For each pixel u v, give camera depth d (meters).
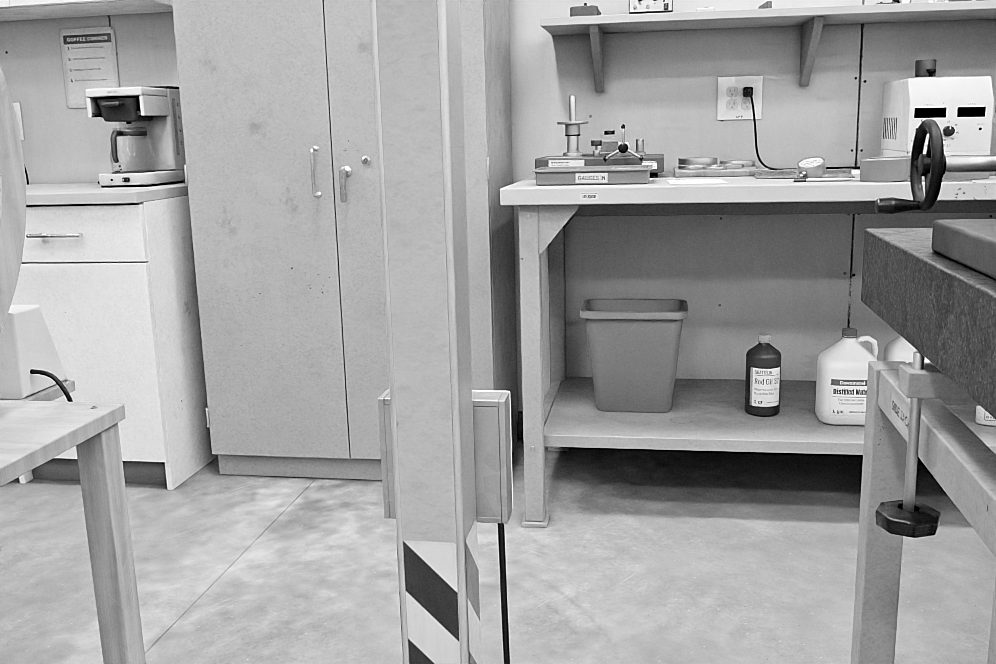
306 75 2.701
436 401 0.795
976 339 0.829
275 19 2.682
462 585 0.828
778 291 3.075
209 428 3.158
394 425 0.807
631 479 2.911
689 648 1.959
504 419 0.854
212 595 2.239
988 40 2.824
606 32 2.966
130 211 2.733
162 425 2.861
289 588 2.265
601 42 2.906
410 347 0.789
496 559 2.392
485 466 0.866
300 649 1.994
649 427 2.623
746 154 3.004
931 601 2.119
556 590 2.223
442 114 0.746
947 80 2.514
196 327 3.063
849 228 3.000
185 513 2.734
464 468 0.818
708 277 3.102
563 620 2.085
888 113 2.748
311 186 2.766
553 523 2.602
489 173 2.673
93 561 1.377
